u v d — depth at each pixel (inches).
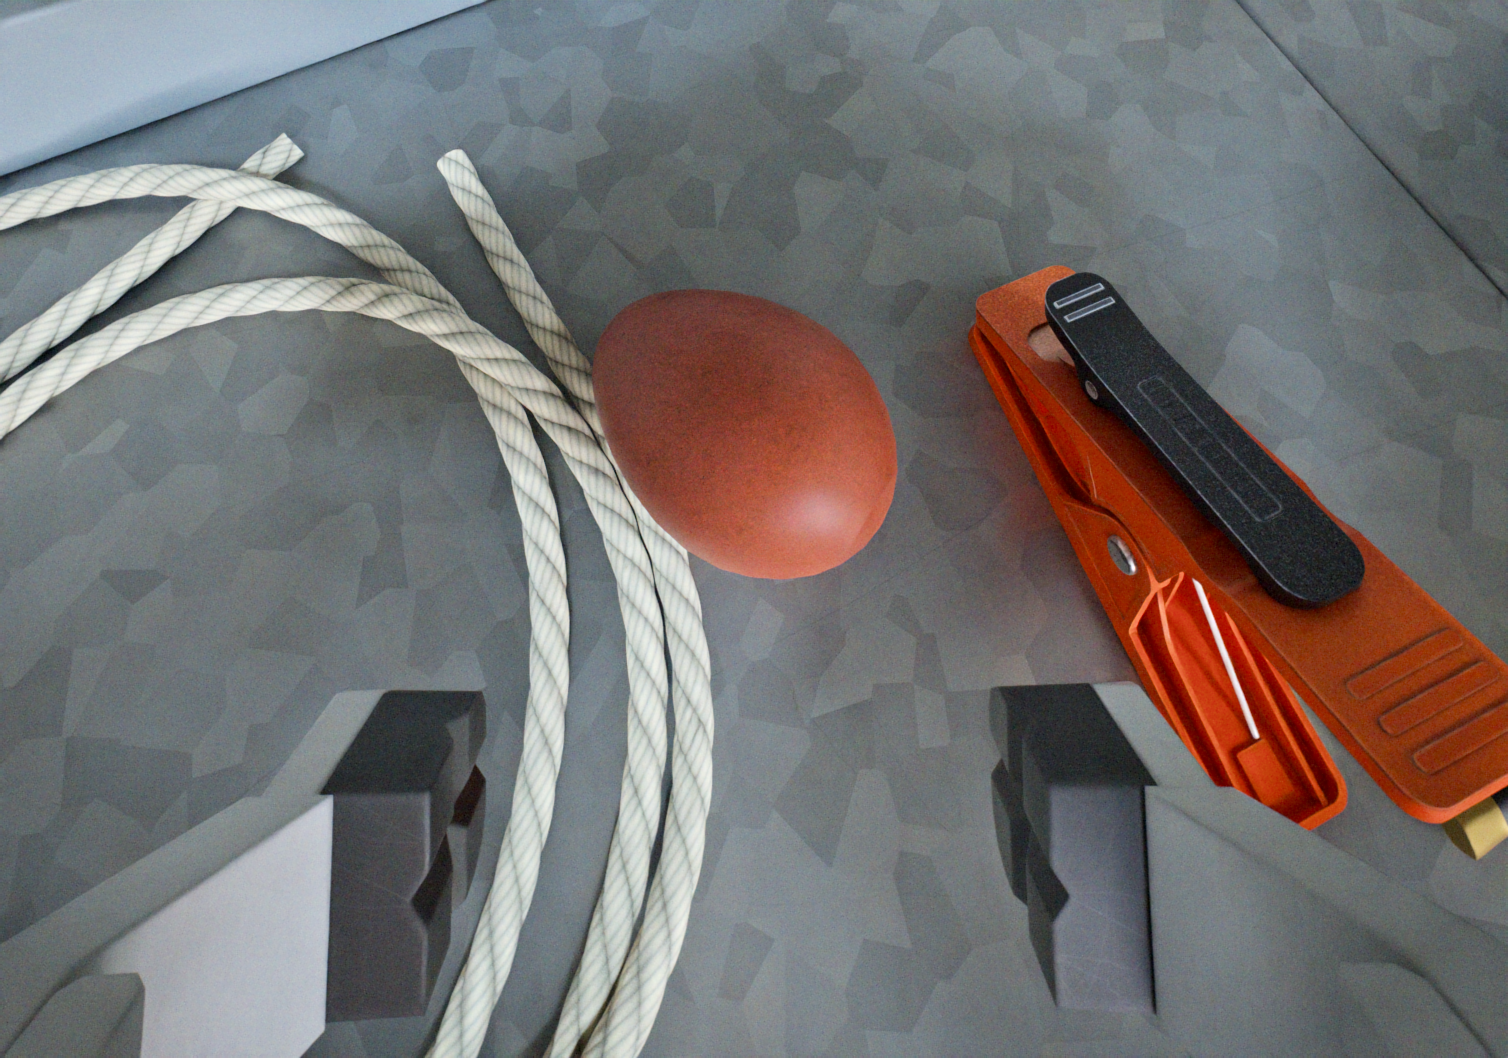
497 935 7.16
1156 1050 7.24
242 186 9.82
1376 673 5.97
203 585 8.57
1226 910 2.72
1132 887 2.96
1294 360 9.93
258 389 9.45
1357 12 12.29
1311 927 2.52
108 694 8.14
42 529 8.76
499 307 9.96
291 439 9.22
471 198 10.19
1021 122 11.29
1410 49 12.02
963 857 7.75
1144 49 11.88
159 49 9.97
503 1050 7.12
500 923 7.18
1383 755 5.63
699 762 7.73
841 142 11.08
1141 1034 7.28
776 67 11.57
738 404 7.30
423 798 3.00
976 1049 7.20
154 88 10.42
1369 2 12.38
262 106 11.07
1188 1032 2.83
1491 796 7.75
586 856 7.68
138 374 9.49
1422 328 10.15
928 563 8.85
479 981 7.02
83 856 7.61
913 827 7.84
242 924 2.71
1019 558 8.89
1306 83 11.71
